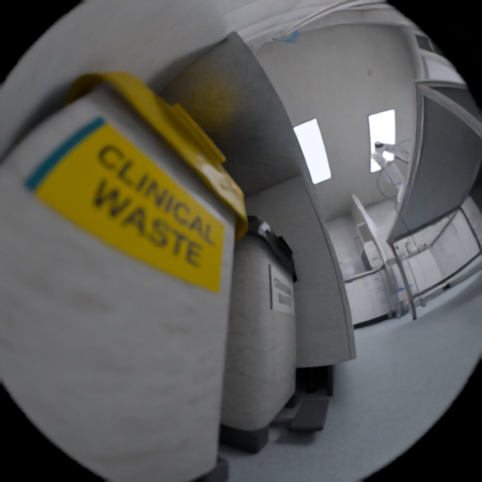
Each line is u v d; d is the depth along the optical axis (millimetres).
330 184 2651
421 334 313
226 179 216
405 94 860
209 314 133
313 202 585
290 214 623
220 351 128
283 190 709
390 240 1070
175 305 107
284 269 387
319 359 316
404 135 1436
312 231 531
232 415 145
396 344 399
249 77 367
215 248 169
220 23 132
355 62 861
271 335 227
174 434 51
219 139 570
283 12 179
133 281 86
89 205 70
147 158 118
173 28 88
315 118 1672
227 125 521
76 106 58
